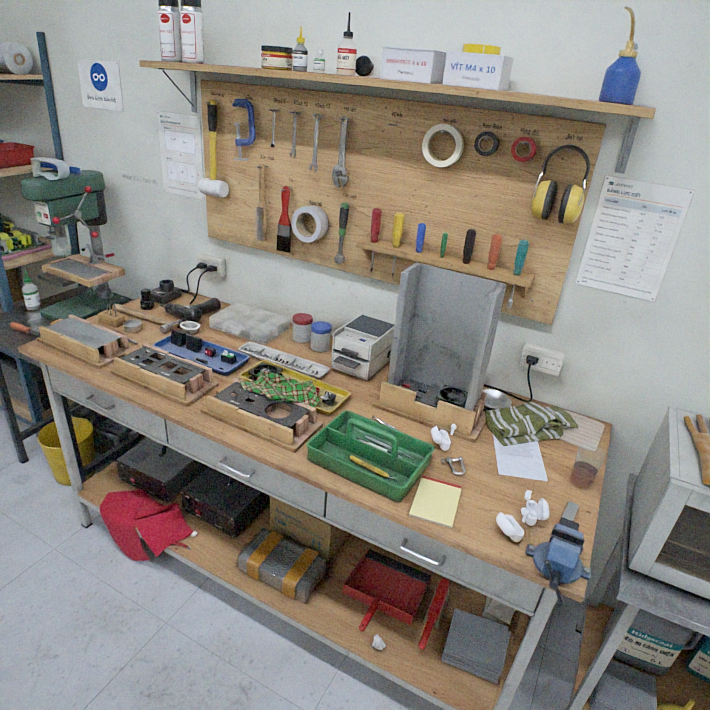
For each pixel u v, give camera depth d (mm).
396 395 1515
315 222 1764
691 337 1386
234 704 1581
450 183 1499
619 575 1276
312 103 1598
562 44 1259
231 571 1776
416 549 1258
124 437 2451
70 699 1546
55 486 2315
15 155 2155
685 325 1381
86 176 2035
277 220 1833
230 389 1488
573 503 1250
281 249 1822
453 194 1508
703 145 1206
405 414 1522
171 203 2077
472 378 1390
